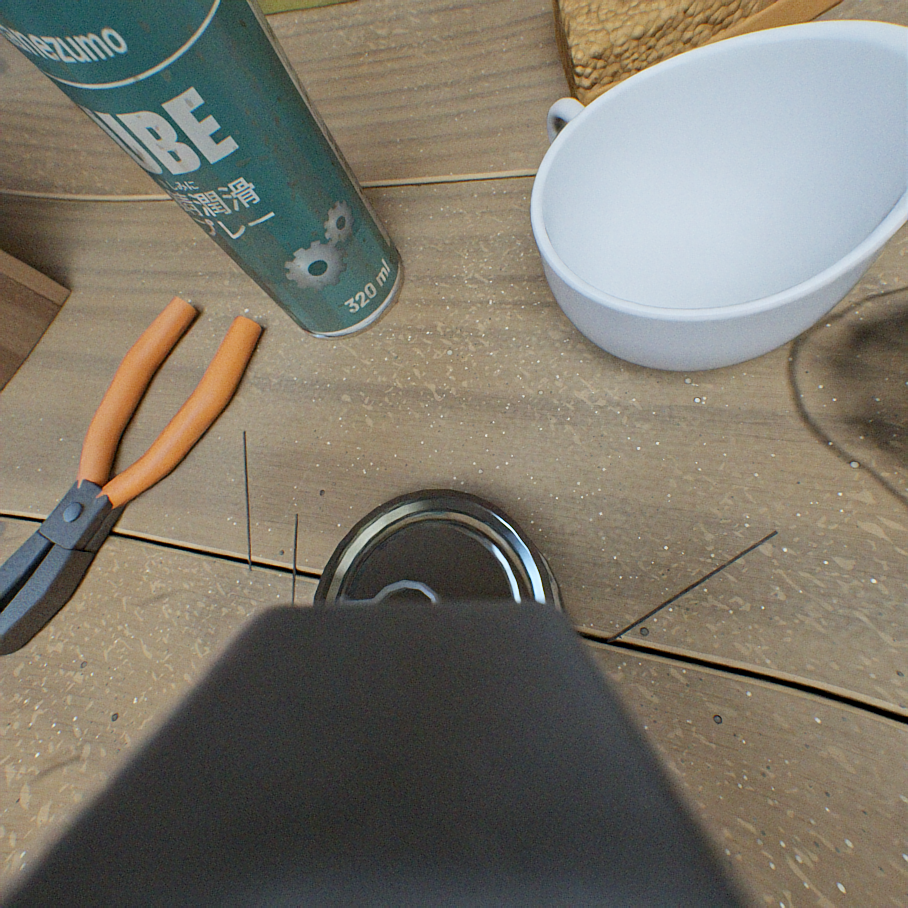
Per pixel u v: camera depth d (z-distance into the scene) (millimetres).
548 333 223
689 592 172
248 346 258
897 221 137
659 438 193
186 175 170
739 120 190
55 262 343
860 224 167
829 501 171
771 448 181
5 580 238
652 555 179
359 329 248
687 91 185
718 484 182
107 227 343
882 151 162
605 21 233
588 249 212
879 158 163
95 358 299
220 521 234
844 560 164
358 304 237
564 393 210
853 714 151
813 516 170
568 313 177
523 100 279
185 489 247
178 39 145
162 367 282
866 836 144
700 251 208
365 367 244
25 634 233
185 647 216
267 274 213
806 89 174
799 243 190
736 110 188
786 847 146
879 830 144
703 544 176
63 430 284
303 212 193
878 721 150
